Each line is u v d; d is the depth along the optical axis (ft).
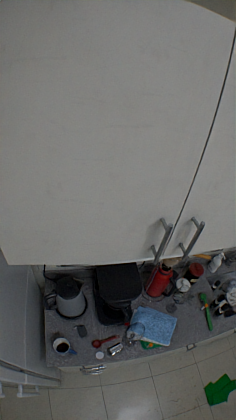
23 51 0.619
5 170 0.991
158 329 3.023
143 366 4.742
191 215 1.526
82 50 0.679
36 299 3.309
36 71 0.700
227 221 1.687
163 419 3.423
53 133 0.923
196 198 1.412
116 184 1.206
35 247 1.441
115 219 1.399
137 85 0.836
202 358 4.945
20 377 1.583
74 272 3.593
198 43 0.704
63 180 1.117
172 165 1.185
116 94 0.852
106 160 1.086
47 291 3.426
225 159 1.219
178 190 1.328
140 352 2.781
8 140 0.886
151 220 1.474
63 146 0.982
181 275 4.074
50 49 0.645
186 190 1.342
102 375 4.426
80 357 2.606
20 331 2.053
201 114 0.982
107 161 1.092
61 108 0.847
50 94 0.789
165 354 3.926
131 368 4.672
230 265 4.393
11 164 0.977
